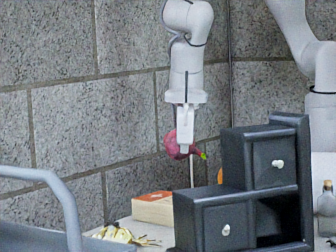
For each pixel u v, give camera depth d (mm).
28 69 1670
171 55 1651
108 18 1873
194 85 1656
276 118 1335
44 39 1705
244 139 1246
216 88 2271
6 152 1629
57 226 1760
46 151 1722
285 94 2228
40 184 1713
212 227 1238
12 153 1642
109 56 1880
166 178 2088
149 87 2014
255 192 1260
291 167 1287
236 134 1267
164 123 2071
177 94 1625
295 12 1822
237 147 1268
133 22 1950
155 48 2027
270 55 2240
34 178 957
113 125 1904
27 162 1678
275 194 1275
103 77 1869
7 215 1637
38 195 1708
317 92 1857
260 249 1265
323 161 1497
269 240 1312
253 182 1260
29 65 1671
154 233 1465
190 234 1243
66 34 1760
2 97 1614
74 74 1786
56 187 936
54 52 1731
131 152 1964
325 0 2114
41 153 1710
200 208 1224
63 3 1748
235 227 1255
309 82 2178
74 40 1782
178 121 1629
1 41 1606
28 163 1681
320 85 1852
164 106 2069
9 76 1627
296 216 1304
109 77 1887
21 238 1167
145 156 2014
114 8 1889
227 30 2308
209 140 2255
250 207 1260
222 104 2301
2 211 1625
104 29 1862
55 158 1746
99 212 1875
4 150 1624
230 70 2342
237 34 2296
